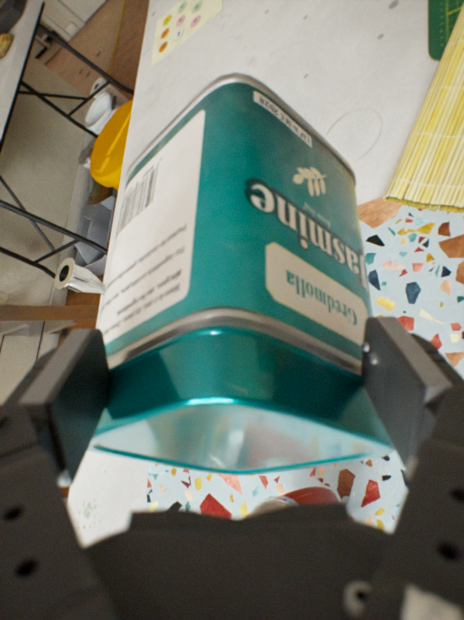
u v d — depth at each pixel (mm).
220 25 777
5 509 55
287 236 129
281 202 133
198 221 124
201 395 95
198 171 135
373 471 377
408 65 489
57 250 2024
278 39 656
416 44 491
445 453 61
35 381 95
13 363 2109
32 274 2275
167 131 167
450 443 70
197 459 156
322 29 600
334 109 539
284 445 132
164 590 51
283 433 120
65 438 94
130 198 173
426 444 63
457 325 371
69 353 106
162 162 160
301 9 643
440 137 425
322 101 557
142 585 52
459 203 393
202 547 56
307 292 126
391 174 459
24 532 52
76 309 1881
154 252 137
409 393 92
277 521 61
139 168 177
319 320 125
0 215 2203
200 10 841
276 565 54
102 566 54
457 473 58
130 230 160
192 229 125
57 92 2626
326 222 149
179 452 146
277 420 109
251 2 736
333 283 138
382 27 531
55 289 2348
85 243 1940
